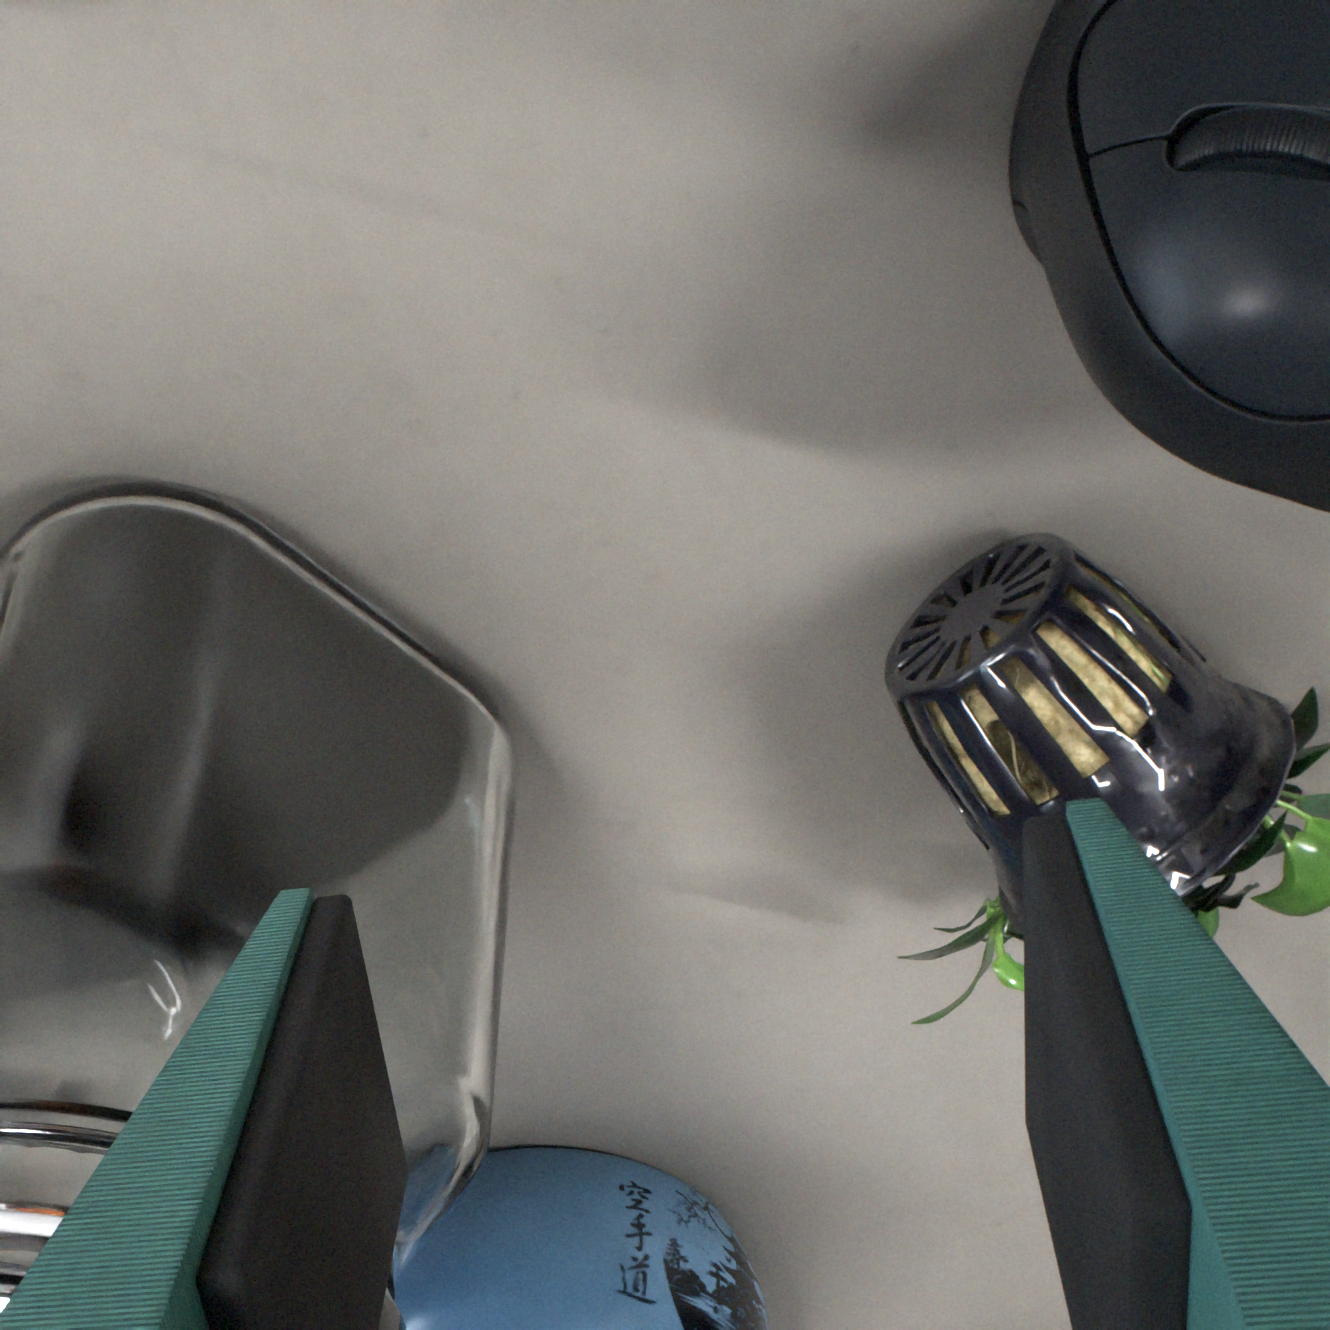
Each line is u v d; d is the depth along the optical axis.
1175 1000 0.083
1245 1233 0.070
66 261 0.320
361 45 0.288
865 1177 0.509
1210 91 0.243
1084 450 0.331
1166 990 0.083
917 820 0.404
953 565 0.352
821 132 0.292
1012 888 0.362
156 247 0.317
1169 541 0.344
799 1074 0.476
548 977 0.456
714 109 0.291
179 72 0.294
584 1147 0.510
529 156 0.299
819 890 0.423
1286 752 0.340
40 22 0.290
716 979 0.451
